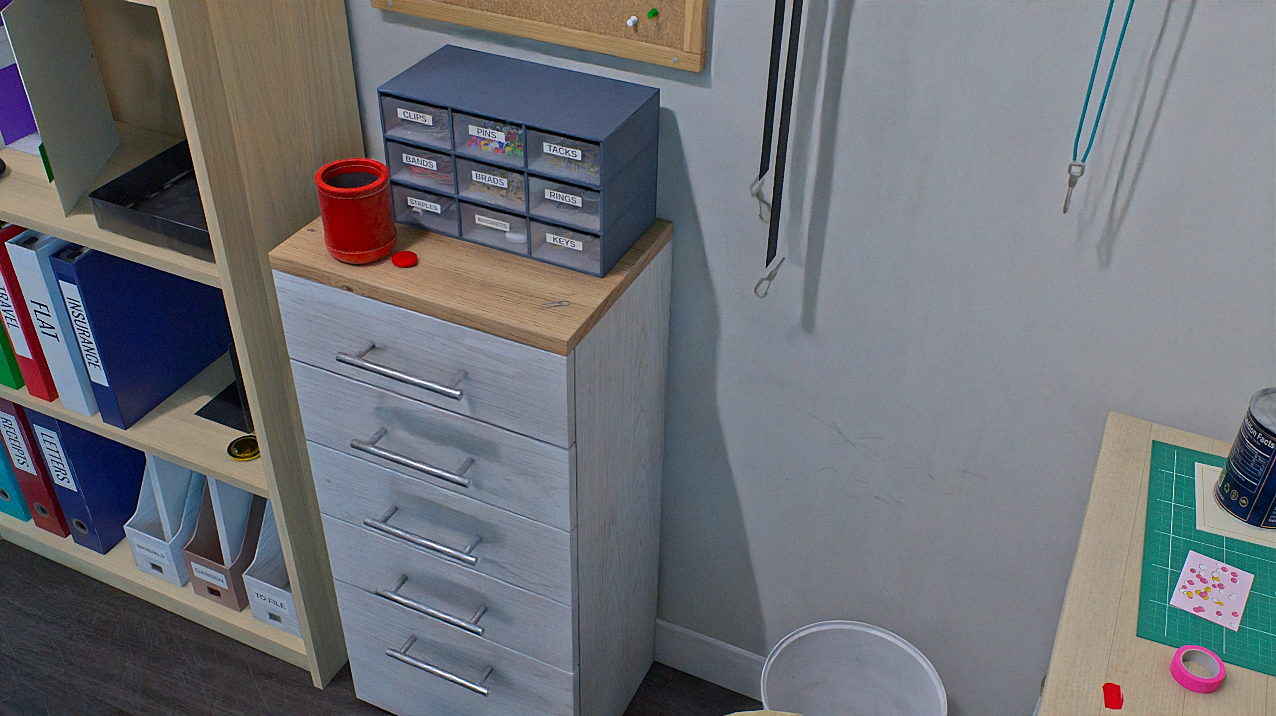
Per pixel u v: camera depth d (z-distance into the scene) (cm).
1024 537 151.9
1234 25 109.0
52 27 152.6
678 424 167.3
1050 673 104.1
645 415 157.3
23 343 175.9
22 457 198.6
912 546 161.0
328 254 138.9
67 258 163.0
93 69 165.0
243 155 140.2
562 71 139.3
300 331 144.3
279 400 159.9
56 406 181.4
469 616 162.6
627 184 134.8
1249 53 109.7
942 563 160.3
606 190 129.6
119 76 174.2
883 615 170.6
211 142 134.7
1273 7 106.8
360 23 152.5
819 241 140.8
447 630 166.9
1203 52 111.3
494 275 135.9
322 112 151.6
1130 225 123.5
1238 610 110.0
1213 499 122.0
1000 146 124.8
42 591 207.9
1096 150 120.7
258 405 156.1
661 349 155.9
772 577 176.3
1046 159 123.5
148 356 177.1
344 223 133.1
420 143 136.3
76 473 194.1
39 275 164.1
